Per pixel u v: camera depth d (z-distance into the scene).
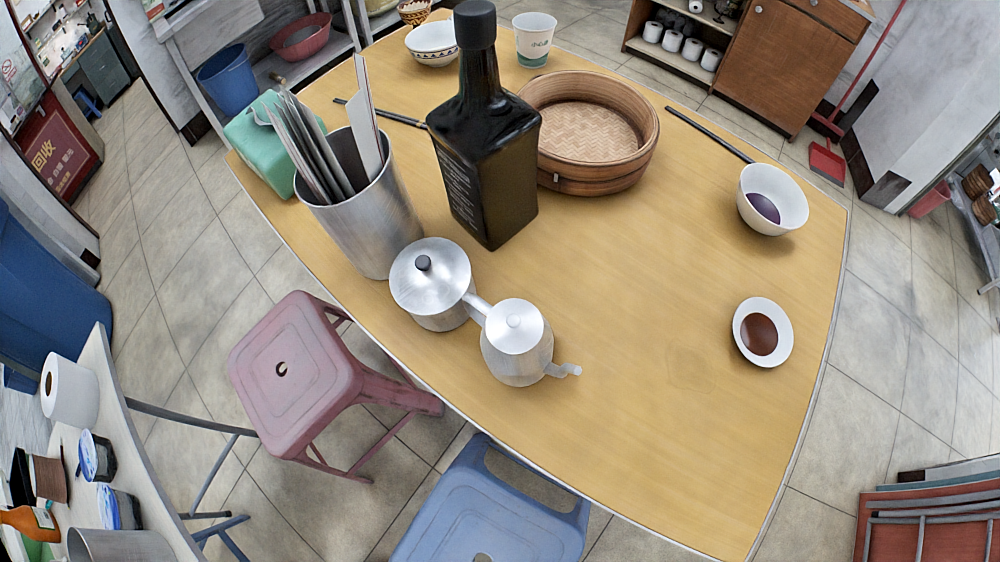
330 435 0.841
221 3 0.736
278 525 0.649
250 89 1.152
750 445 0.358
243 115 0.388
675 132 0.584
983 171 1.648
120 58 1.183
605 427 0.351
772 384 0.397
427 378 0.346
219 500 0.607
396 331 0.363
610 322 0.408
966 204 1.771
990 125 1.030
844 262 1.463
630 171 0.458
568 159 0.425
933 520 0.600
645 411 0.365
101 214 0.872
